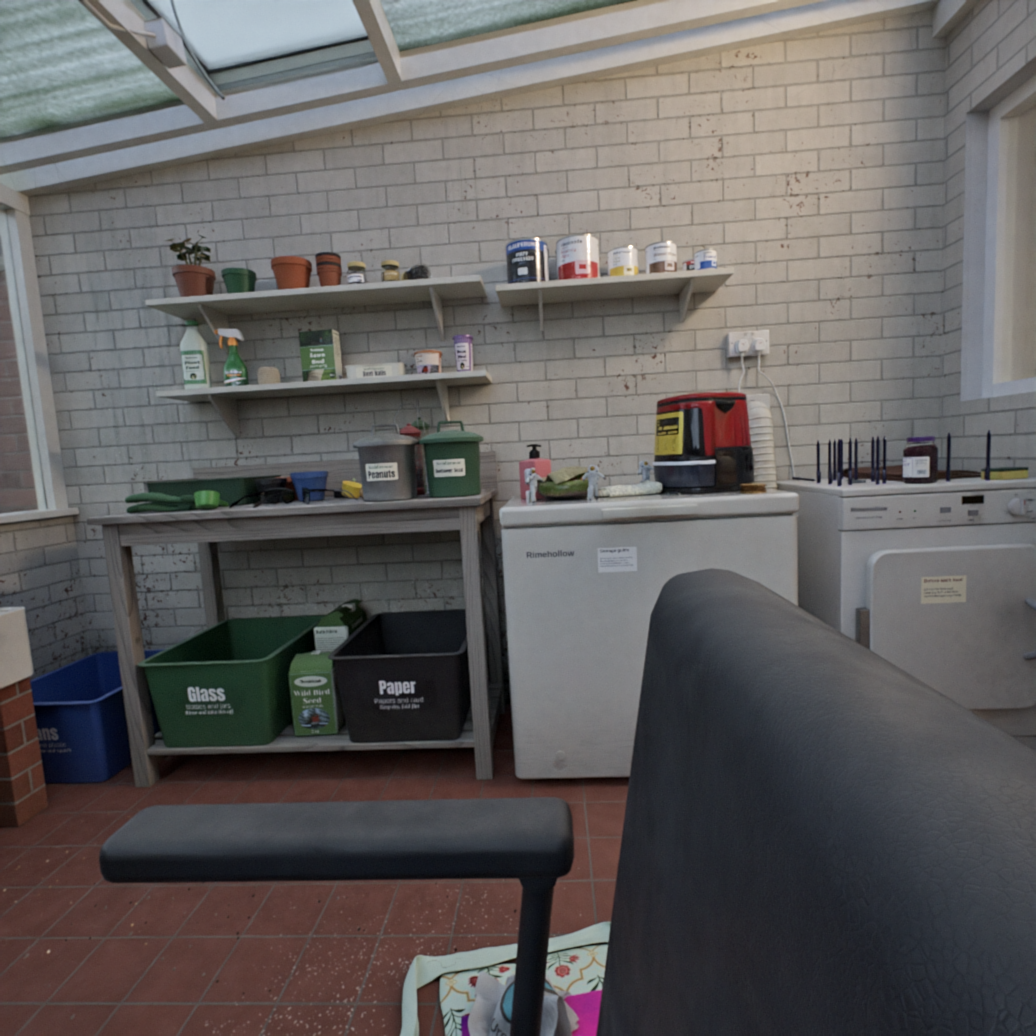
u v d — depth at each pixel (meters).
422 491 1.995
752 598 0.234
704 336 2.144
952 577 1.592
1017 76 1.737
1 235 2.187
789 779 0.133
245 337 2.237
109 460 2.317
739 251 2.107
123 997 1.105
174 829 0.399
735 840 0.155
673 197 2.100
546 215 2.130
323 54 1.925
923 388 2.121
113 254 2.231
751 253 2.105
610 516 1.590
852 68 2.024
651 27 1.863
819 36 2.020
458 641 2.240
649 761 0.267
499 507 2.252
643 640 1.659
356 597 2.320
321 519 1.735
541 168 2.114
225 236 2.201
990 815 0.095
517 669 1.688
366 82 1.927
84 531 2.354
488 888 1.334
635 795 0.290
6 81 1.770
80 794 1.833
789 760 0.136
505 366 2.195
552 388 2.194
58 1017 1.071
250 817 0.408
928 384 2.119
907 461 1.676
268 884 1.386
